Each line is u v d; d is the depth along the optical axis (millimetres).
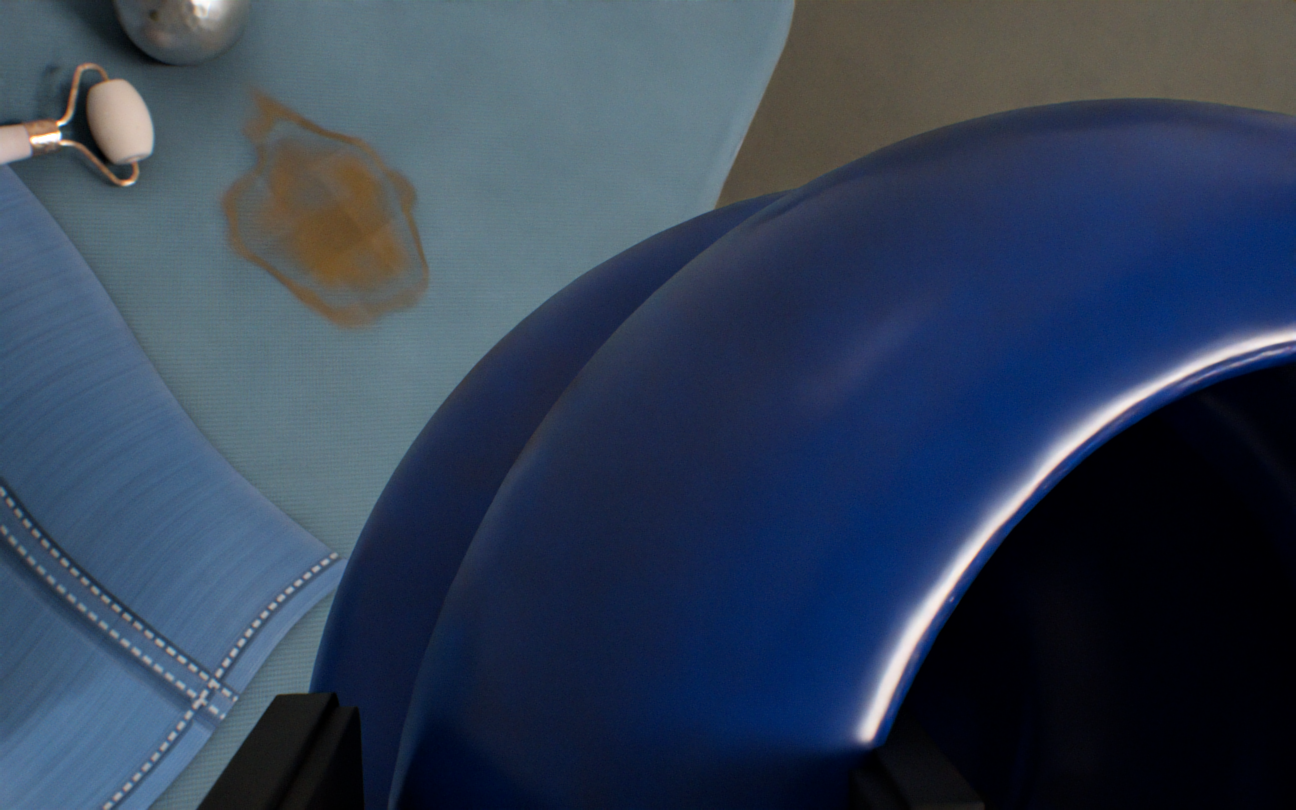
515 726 127
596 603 126
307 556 486
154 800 443
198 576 470
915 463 125
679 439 129
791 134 834
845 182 147
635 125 602
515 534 137
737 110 627
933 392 127
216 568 473
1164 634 258
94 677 448
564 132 587
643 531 127
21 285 478
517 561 134
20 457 461
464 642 136
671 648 122
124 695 449
